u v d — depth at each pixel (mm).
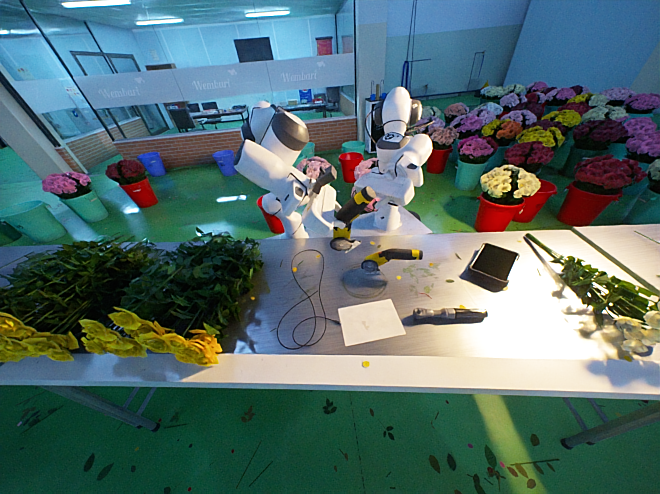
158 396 1455
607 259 963
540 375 645
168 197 3819
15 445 1318
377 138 4570
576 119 3389
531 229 2475
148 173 4846
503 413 1261
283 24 7762
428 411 1290
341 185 3699
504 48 8973
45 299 858
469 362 684
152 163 4476
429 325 788
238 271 927
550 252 959
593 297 783
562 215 2505
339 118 4855
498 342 726
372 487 1081
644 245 1010
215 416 1347
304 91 8871
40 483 1184
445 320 798
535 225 2524
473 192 3200
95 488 1152
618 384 617
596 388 613
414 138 749
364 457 1162
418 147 722
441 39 8550
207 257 1018
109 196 4028
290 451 1201
